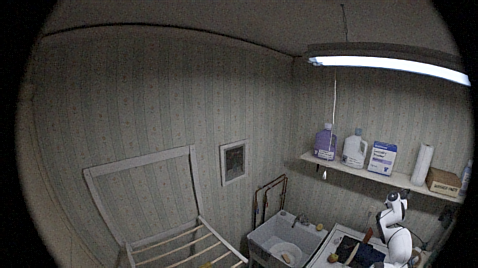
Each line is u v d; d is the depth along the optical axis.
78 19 0.268
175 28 0.637
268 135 1.336
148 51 0.608
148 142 0.701
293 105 1.504
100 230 0.520
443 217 0.423
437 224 0.461
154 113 0.700
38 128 0.276
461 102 0.336
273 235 1.574
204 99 0.877
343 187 1.228
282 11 0.539
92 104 0.479
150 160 0.704
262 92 1.191
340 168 1.024
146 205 0.724
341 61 0.481
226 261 1.304
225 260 1.289
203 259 1.081
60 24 0.214
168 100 0.737
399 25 0.352
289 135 1.576
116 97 0.555
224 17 0.613
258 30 0.786
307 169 1.498
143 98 0.647
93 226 0.492
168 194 0.814
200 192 0.941
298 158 1.559
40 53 0.206
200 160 0.932
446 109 0.470
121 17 0.414
